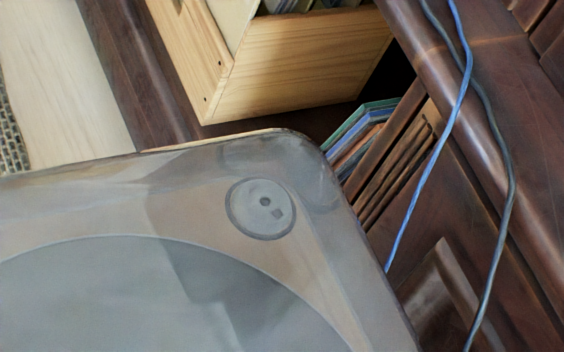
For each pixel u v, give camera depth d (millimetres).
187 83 1174
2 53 1274
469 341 626
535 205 614
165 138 1178
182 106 1176
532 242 607
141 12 1240
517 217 615
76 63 1304
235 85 1112
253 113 1186
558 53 675
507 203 606
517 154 635
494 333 688
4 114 1214
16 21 1312
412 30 679
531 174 628
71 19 1345
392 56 1340
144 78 1215
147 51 1225
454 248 713
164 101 1190
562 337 631
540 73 689
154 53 1226
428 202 731
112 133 1258
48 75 1278
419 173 735
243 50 1055
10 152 1185
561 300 592
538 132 653
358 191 847
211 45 1091
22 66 1272
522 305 657
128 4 1260
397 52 1348
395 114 773
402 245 774
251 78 1113
